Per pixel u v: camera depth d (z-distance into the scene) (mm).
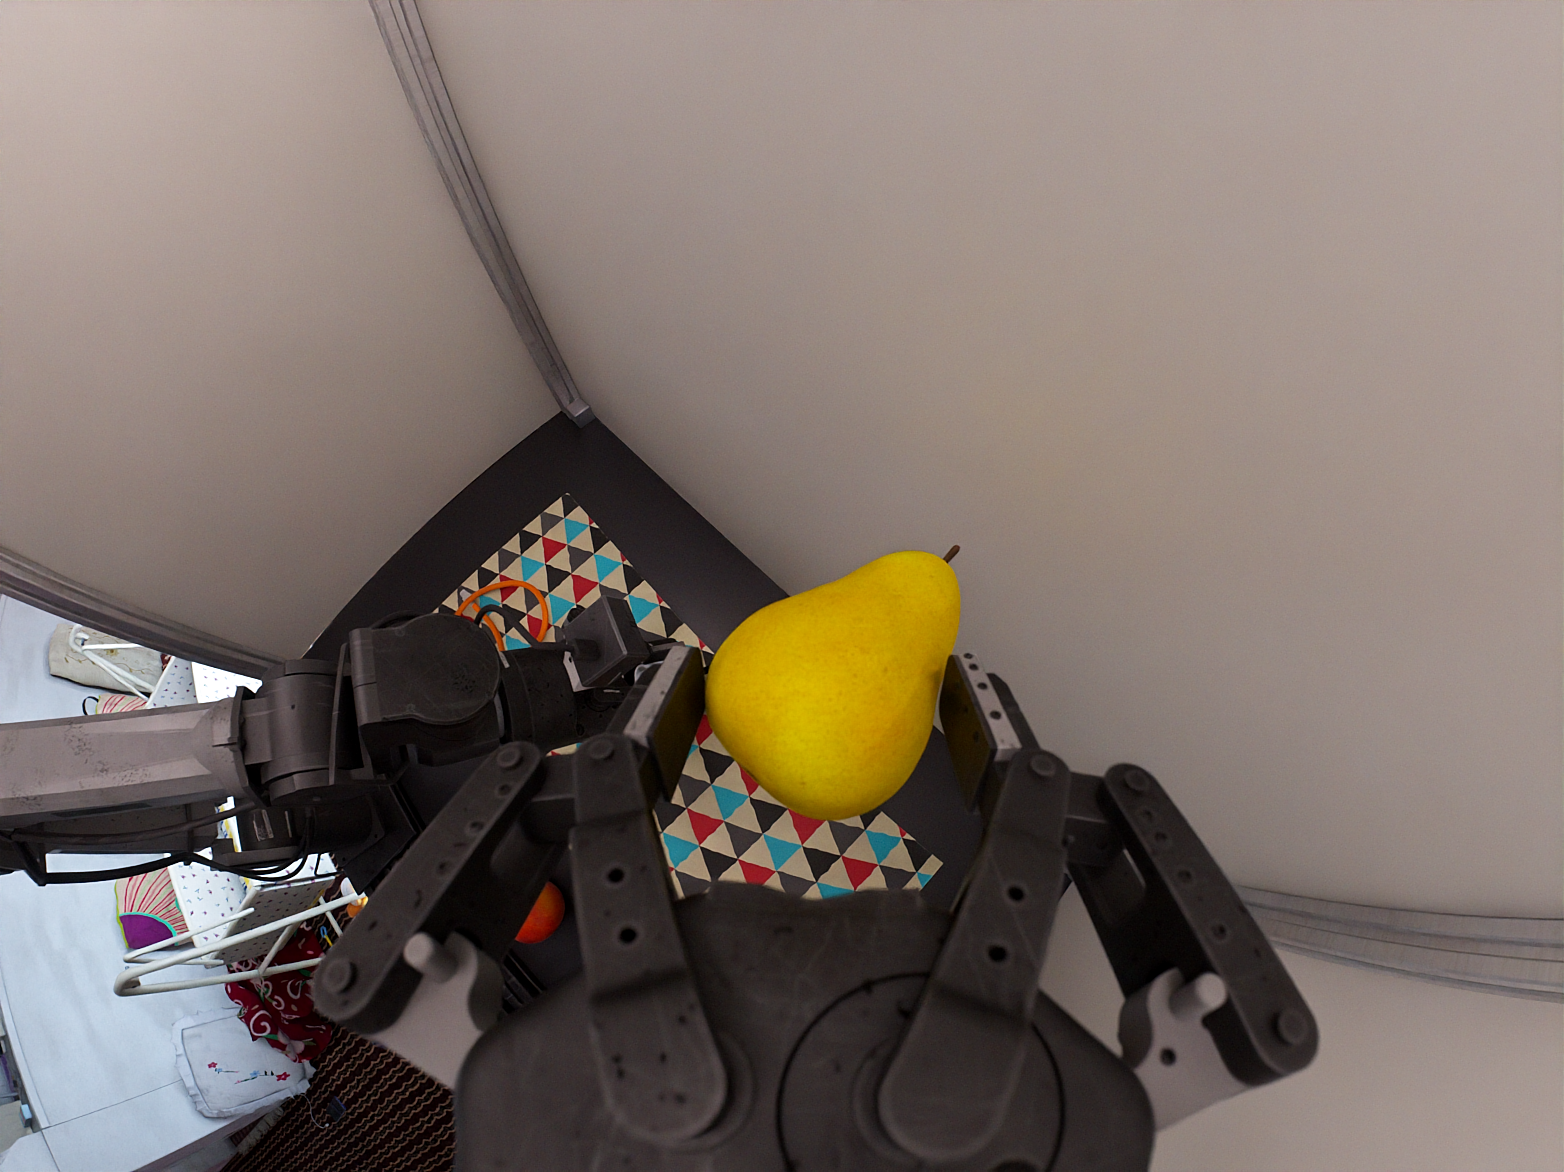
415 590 462
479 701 171
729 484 369
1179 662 134
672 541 502
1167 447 93
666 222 169
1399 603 54
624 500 522
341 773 142
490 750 223
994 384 124
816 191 112
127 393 108
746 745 97
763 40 75
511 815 62
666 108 114
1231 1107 72
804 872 371
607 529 505
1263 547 84
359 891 283
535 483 529
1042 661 208
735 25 74
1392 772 66
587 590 474
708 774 405
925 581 126
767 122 100
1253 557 88
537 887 65
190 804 130
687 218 159
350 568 427
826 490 255
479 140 211
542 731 239
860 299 136
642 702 91
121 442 117
